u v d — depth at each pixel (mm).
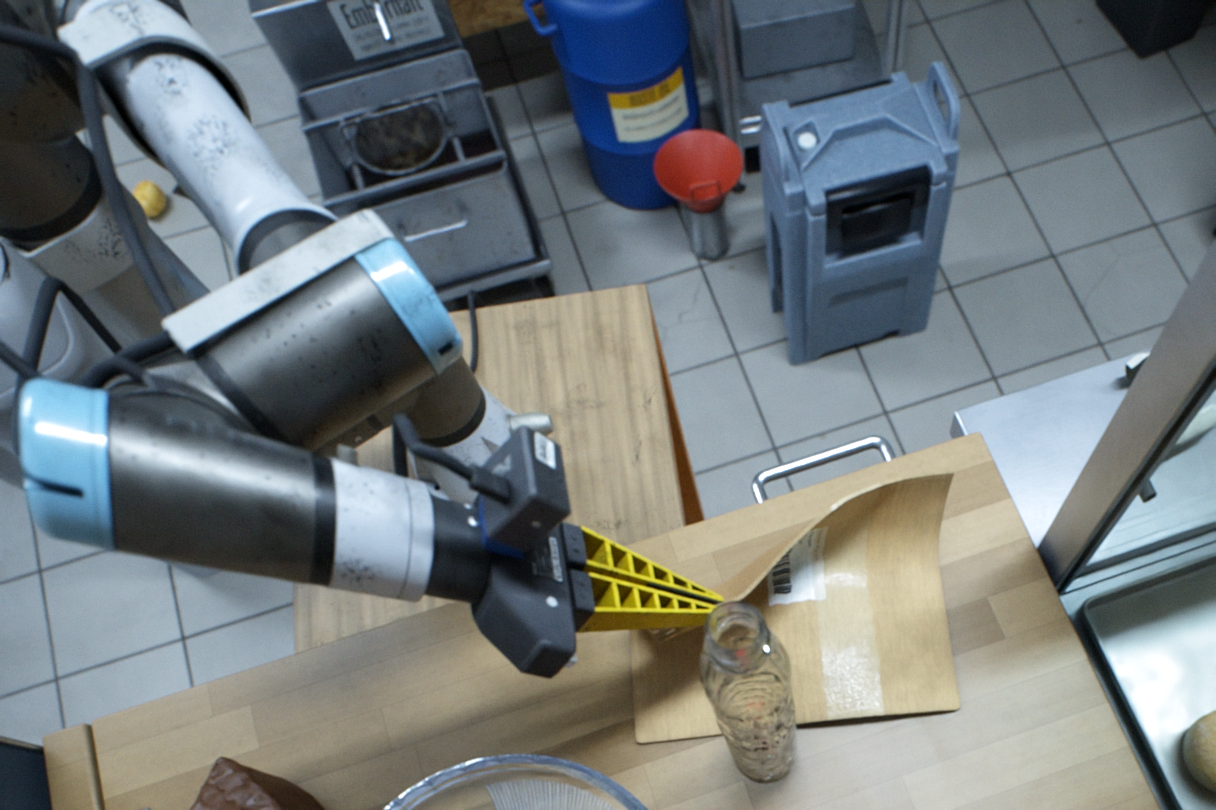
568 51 1511
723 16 1476
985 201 1811
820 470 1654
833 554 566
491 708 568
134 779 558
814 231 1361
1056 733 561
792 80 1704
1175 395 398
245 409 332
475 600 379
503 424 679
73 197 375
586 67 1520
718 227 1705
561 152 1854
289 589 1601
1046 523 643
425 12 1420
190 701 571
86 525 268
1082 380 674
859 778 554
